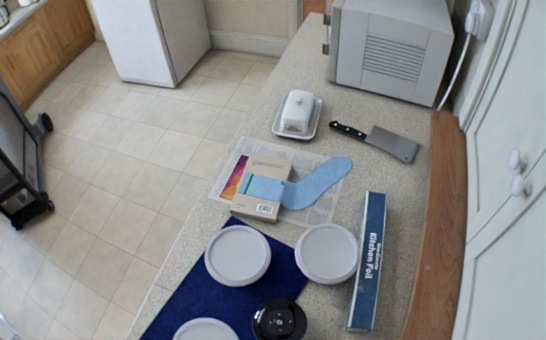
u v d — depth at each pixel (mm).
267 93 1012
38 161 1985
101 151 2165
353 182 797
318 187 791
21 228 1790
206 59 2722
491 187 541
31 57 2396
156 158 2084
